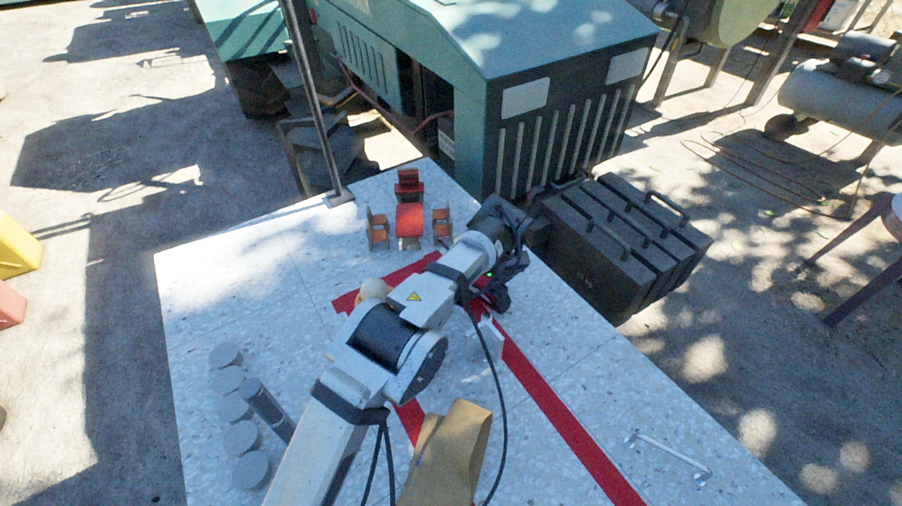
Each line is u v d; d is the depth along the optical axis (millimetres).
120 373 1526
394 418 608
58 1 5494
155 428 1377
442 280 426
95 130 2888
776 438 1322
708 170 2414
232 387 617
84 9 5188
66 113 3086
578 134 1163
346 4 1433
